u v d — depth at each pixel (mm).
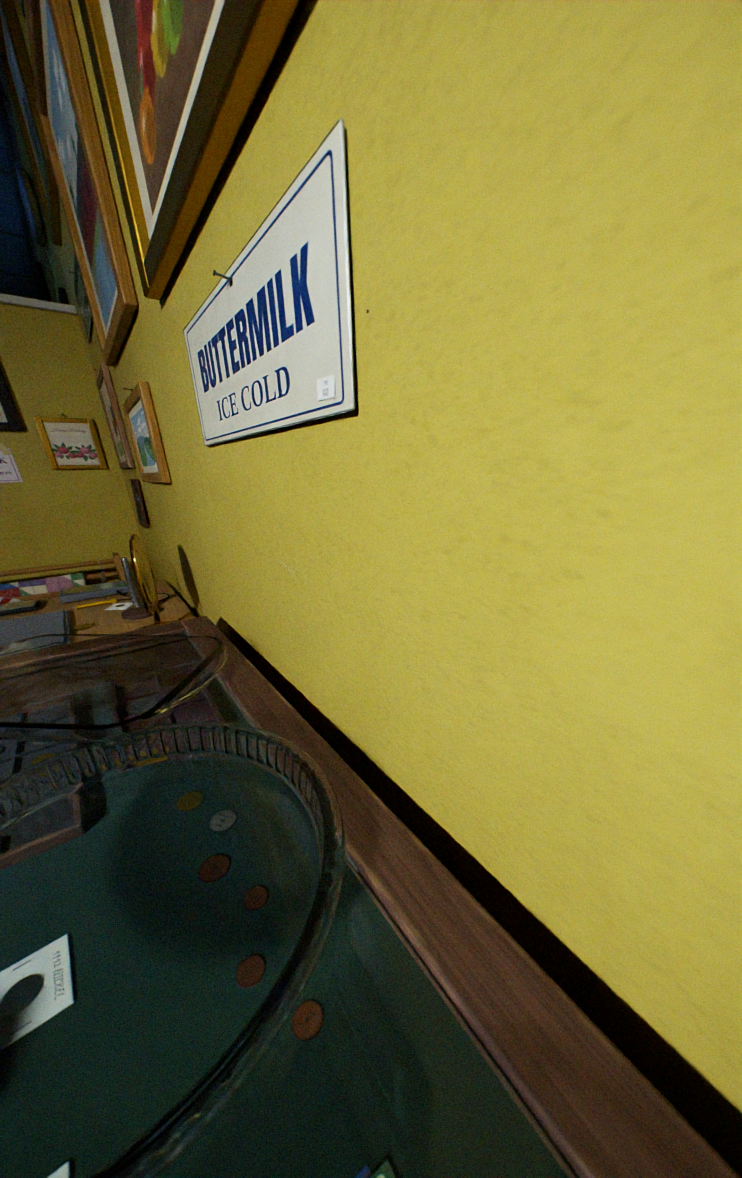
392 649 296
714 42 99
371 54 177
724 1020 164
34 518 1472
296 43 212
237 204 305
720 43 98
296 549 390
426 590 246
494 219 153
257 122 257
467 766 260
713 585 128
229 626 733
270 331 306
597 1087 164
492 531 193
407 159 176
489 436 180
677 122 107
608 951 205
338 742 439
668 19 104
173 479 788
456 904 234
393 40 167
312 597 390
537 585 181
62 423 1425
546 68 127
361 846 272
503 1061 172
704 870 155
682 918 167
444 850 314
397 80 170
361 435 257
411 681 287
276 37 213
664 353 123
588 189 127
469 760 257
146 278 487
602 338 135
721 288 109
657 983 186
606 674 166
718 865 150
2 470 1383
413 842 274
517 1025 183
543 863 227
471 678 234
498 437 177
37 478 1442
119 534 1641
